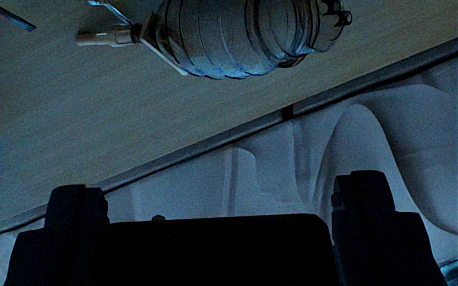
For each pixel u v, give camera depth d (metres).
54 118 0.501
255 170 0.995
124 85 0.474
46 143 0.520
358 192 0.236
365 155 0.909
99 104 0.488
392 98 0.917
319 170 0.938
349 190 0.238
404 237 0.216
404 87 0.914
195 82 0.467
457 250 0.893
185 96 0.477
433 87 0.890
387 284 0.200
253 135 1.017
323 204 0.918
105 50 0.453
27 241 0.223
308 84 0.462
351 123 0.935
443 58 0.902
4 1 0.430
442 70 0.891
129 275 0.144
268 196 0.968
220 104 0.480
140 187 1.100
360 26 0.426
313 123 0.968
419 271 0.204
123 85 0.474
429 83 0.895
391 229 0.219
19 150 0.528
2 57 0.463
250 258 0.146
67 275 0.211
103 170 0.538
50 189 0.559
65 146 0.521
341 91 0.961
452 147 0.850
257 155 1.001
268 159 0.989
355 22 0.424
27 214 1.218
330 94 0.969
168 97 0.479
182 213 1.038
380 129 0.910
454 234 0.866
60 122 0.503
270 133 1.002
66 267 0.213
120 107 0.489
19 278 0.210
